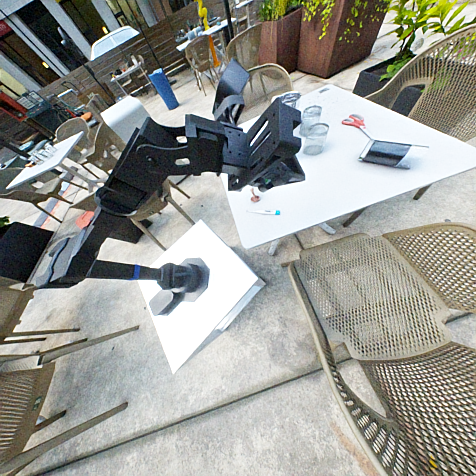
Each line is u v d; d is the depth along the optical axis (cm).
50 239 215.9
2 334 93.9
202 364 91.8
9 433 65.2
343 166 48.9
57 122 495.0
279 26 210.5
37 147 395.9
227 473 68.8
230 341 93.5
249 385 81.2
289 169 20.9
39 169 152.9
